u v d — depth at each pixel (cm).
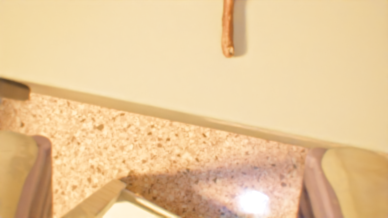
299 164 151.9
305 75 44.7
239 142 151.9
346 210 11.0
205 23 44.7
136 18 44.7
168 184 151.6
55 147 151.6
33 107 151.7
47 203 11.9
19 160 11.3
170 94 44.6
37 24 44.6
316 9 44.8
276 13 44.7
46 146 11.9
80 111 151.8
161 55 44.6
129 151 151.7
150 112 94.8
